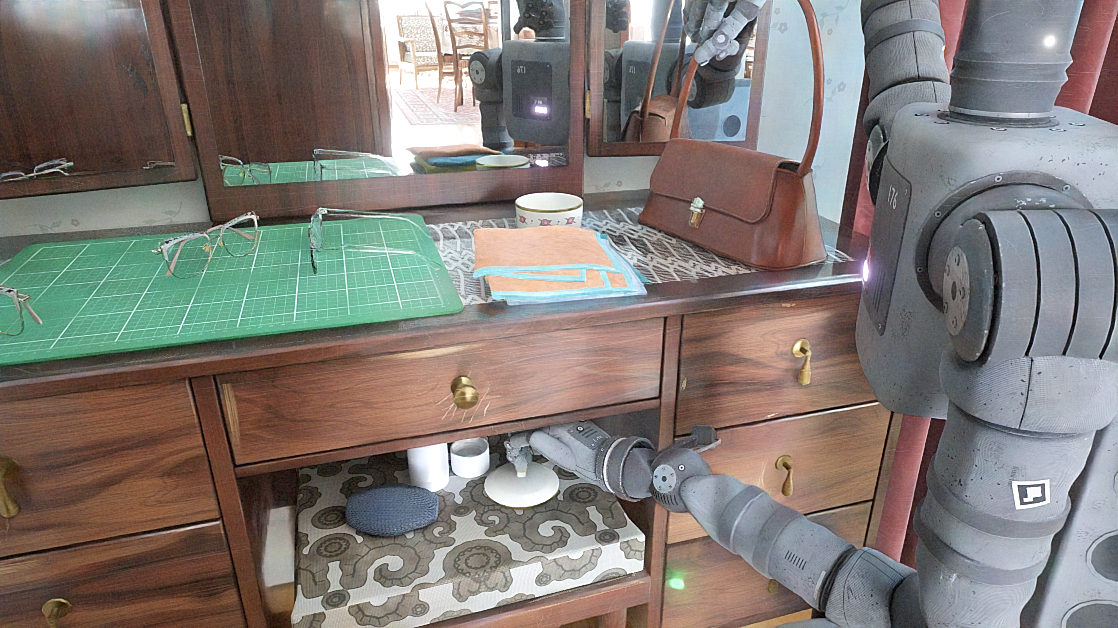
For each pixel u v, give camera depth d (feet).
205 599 2.387
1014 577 1.490
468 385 2.297
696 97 3.551
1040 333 1.238
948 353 1.481
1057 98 3.423
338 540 2.693
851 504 3.199
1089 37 3.270
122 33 2.818
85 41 2.771
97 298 2.398
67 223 3.211
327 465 3.127
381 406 2.310
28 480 2.066
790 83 4.011
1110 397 1.287
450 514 2.830
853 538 3.274
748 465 2.900
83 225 3.233
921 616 1.670
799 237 2.687
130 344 2.078
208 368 2.057
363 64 3.148
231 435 2.196
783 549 1.973
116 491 2.156
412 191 3.435
